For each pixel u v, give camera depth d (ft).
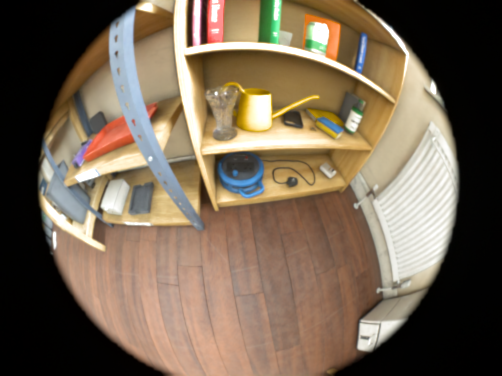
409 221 0.920
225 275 1.702
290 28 0.870
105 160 0.764
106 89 0.905
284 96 1.789
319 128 1.685
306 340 0.891
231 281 1.650
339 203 2.463
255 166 2.225
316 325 1.076
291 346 0.849
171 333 0.873
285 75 1.505
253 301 1.462
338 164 2.603
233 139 1.417
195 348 0.756
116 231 1.826
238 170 2.160
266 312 1.341
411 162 0.912
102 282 0.979
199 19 0.384
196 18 0.363
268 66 1.387
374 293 1.153
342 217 2.273
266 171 2.519
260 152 2.670
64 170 0.635
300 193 2.306
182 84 0.748
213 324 1.165
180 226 2.116
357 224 2.157
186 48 0.534
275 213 2.342
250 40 1.049
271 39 0.597
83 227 1.082
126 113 0.521
